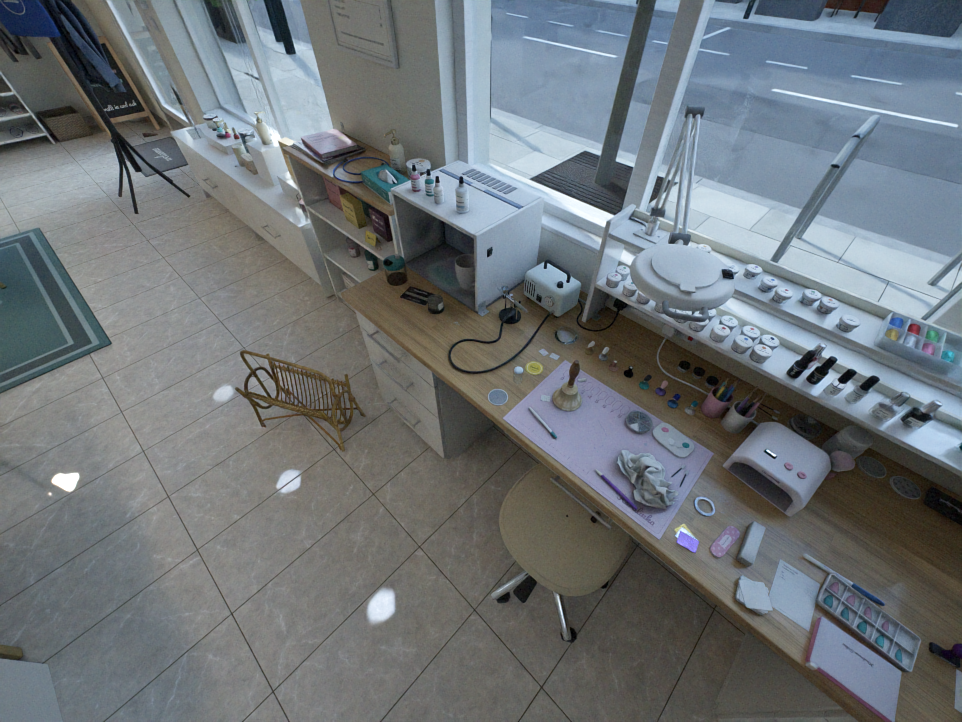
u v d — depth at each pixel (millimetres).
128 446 1903
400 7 1373
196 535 1642
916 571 871
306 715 1288
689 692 1330
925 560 885
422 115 1575
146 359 2254
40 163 3815
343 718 1284
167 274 2751
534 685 1337
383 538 1635
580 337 1318
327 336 2378
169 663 1375
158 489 1767
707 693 1329
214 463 1847
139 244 2979
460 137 1594
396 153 1657
